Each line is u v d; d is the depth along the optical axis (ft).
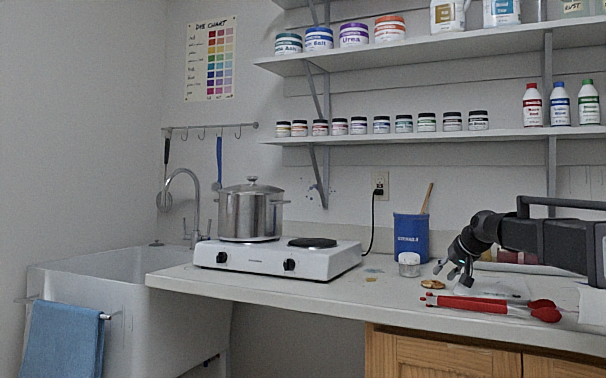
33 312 4.259
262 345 5.627
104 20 5.849
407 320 2.886
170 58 6.812
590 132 3.728
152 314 4.066
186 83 6.614
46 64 5.082
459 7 4.427
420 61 4.967
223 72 6.333
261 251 3.891
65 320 4.060
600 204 2.049
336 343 5.205
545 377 2.585
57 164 5.172
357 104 5.391
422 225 4.471
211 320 4.879
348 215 5.299
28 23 4.908
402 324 2.897
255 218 4.159
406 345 2.954
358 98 5.393
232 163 6.113
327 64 5.122
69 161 5.318
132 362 3.965
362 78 5.326
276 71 5.491
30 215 4.857
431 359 2.876
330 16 5.601
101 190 5.730
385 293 3.316
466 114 4.824
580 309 2.882
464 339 2.863
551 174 4.106
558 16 4.520
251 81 6.112
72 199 5.337
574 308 2.916
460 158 4.742
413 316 2.872
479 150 4.667
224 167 6.165
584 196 4.263
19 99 4.789
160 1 6.819
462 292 3.144
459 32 4.131
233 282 3.624
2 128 4.625
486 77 4.710
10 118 4.698
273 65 5.194
